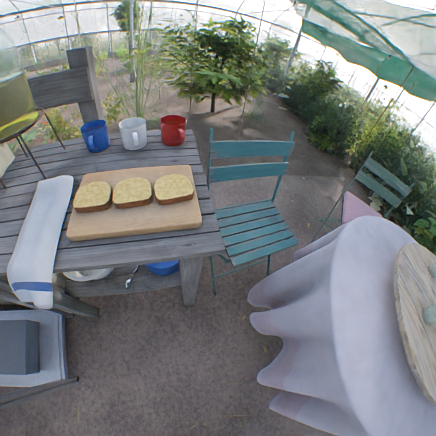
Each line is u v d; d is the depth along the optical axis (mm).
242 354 883
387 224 591
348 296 376
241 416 666
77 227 308
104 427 490
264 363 866
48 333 588
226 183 1676
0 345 400
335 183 2134
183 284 566
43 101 382
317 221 1630
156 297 987
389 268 459
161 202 376
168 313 948
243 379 797
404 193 928
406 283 356
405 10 495
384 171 945
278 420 663
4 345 409
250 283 1158
